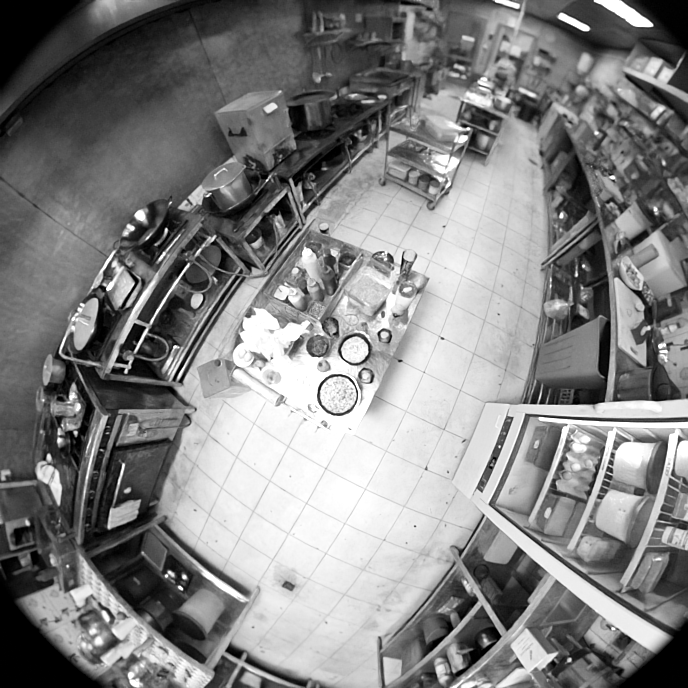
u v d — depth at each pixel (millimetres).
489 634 480
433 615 832
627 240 923
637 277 743
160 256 991
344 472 1376
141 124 665
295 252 1085
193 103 857
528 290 1749
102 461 693
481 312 1692
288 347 1011
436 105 3020
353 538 1224
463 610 825
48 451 552
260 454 1413
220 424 1474
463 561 970
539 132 2727
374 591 1068
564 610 352
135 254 1029
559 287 1596
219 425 1472
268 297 1044
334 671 700
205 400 1528
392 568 1135
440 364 1579
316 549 1195
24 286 423
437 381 1544
